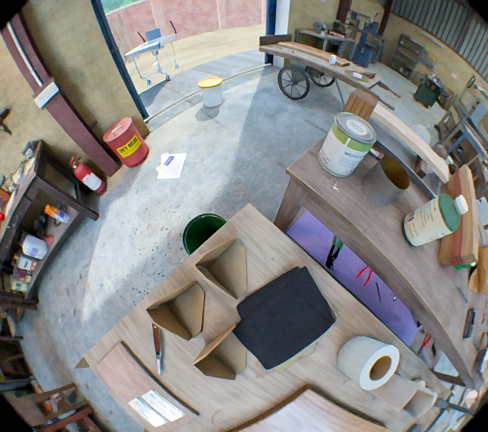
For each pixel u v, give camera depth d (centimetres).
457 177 32.9
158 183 132.8
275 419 17.9
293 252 35.9
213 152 143.9
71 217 98.1
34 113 45.6
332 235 90.6
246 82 199.7
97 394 51.5
